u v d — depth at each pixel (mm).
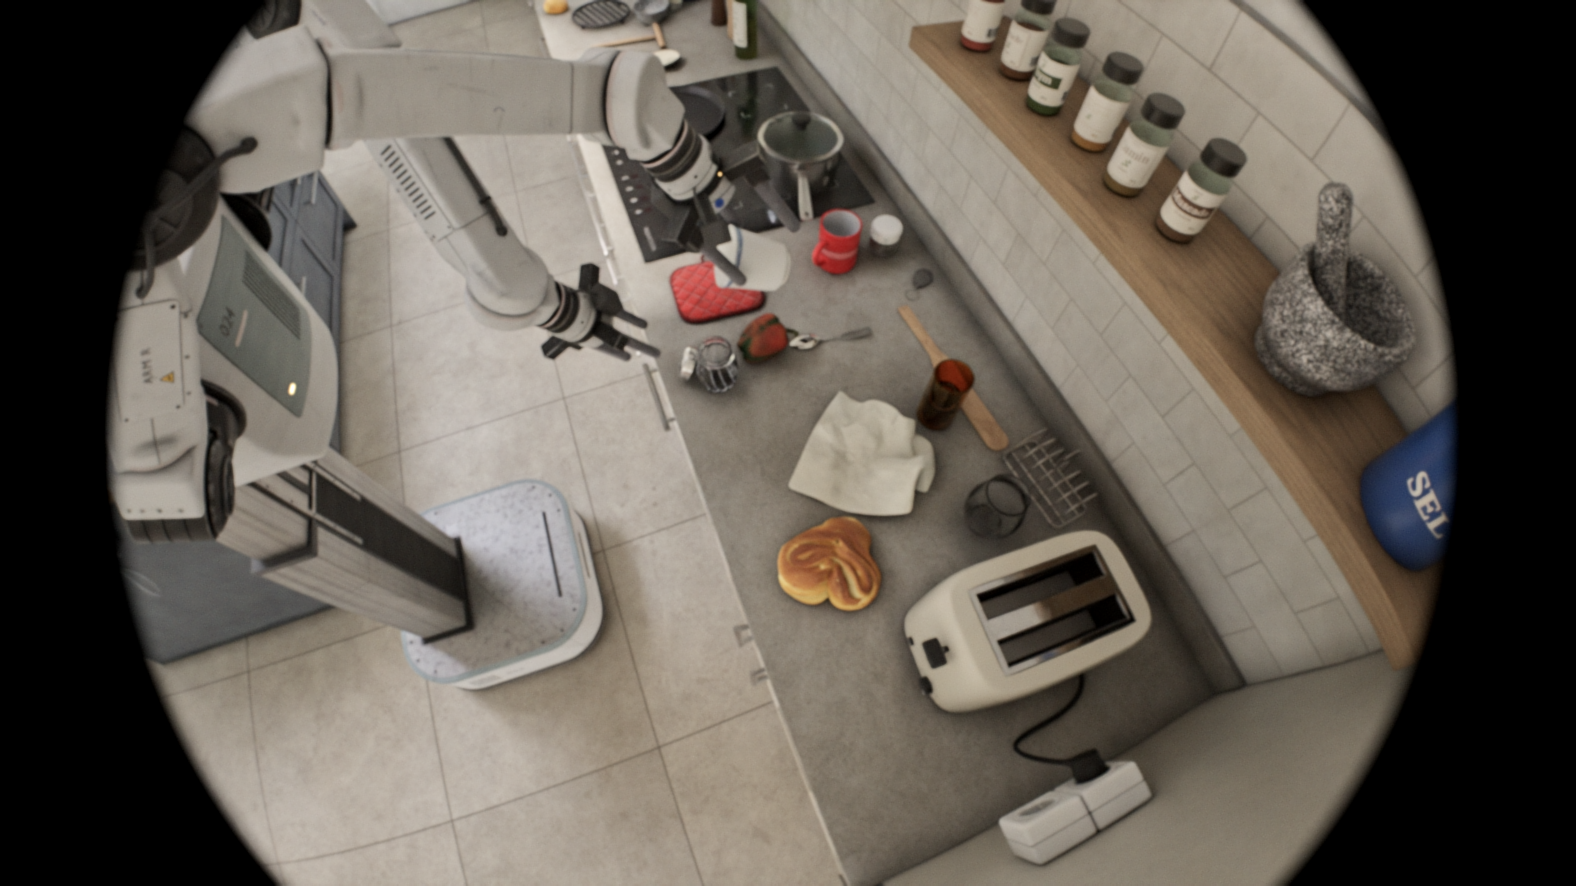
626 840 1441
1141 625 663
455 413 2034
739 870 1416
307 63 303
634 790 1500
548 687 1618
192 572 1248
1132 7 599
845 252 1117
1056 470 970
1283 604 663
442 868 1378
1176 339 534
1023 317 1002
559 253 2408
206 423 488
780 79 1486
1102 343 845
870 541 884
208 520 487
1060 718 786
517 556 1533
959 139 1000
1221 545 739
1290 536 632
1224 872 334
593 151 1338
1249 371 487
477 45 3245
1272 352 472
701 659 1669
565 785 1498
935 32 742
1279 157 512
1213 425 700
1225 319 515
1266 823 364
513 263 634
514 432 2003
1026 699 798
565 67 441
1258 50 485
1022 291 982
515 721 1570
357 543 1049
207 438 499
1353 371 409
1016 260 970
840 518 884
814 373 1052
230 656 1596
